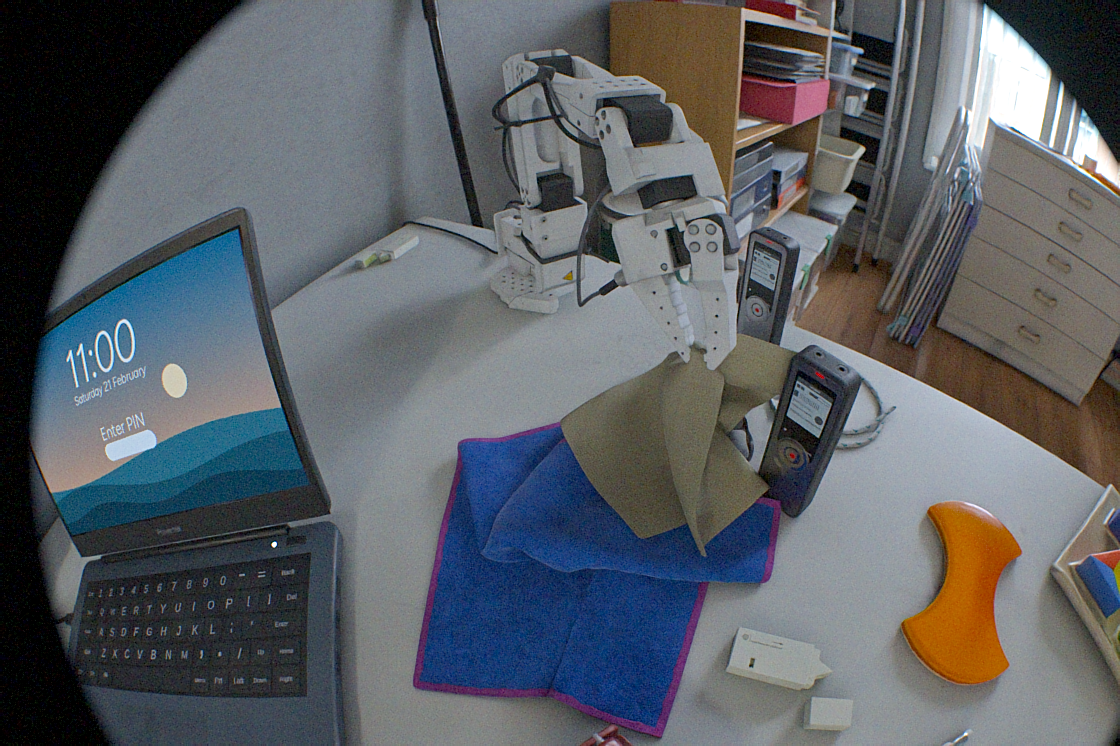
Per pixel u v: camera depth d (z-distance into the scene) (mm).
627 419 390
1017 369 1659
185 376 251
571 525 319
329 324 519
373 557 330
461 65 624
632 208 891
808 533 342
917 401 430
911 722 247
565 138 393
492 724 260
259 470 297
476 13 577
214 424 272
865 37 1408
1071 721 217
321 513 324
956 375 1608
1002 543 314
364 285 571
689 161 276
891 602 303
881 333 1751
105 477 258
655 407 403
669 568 308
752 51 1053
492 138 767
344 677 271
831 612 302
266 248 526
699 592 313
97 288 198
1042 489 358
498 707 267
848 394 261
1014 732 226
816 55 1080
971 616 279
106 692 210
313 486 313
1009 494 356
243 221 222
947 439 399
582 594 304
